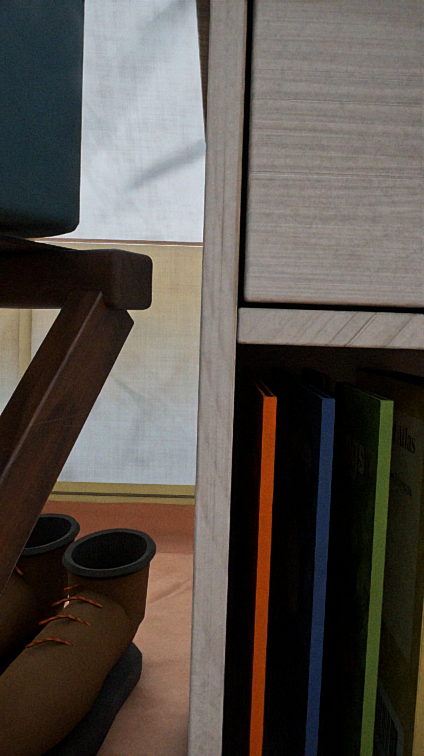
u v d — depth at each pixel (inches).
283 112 12.40
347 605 15.64
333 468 18.12
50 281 13.95
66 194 12.93
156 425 48.74
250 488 16.71
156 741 25.73
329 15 12.25
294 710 15.62
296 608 15.95
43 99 12.16
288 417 19.13
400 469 18.98
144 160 41.36
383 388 21.23
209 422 12.82
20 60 11.56
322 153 12.45
